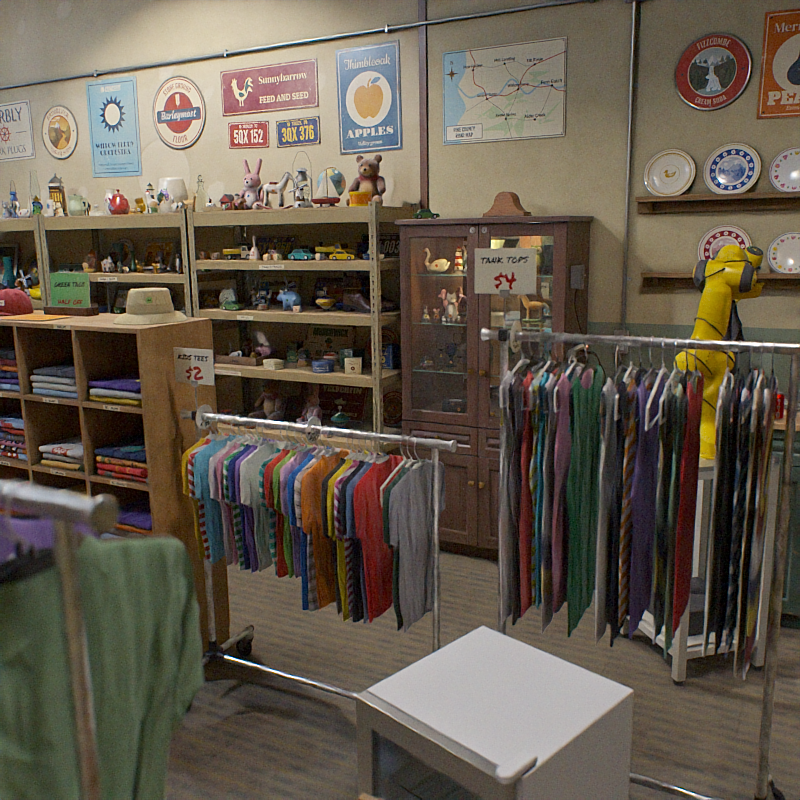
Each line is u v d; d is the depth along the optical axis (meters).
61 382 3.045
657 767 2.530
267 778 2.510
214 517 2.824
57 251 5.776
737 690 2.943
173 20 4.923
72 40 5.343
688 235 3.752
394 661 3.184
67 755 0.909
